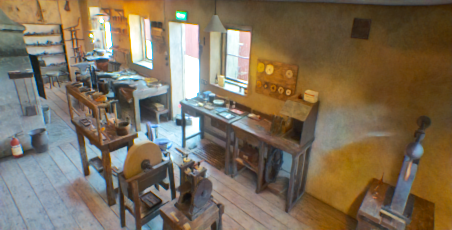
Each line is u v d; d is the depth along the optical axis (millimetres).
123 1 6339
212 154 4689
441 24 2452
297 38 3455
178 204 2362
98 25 8108
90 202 3464
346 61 3097
